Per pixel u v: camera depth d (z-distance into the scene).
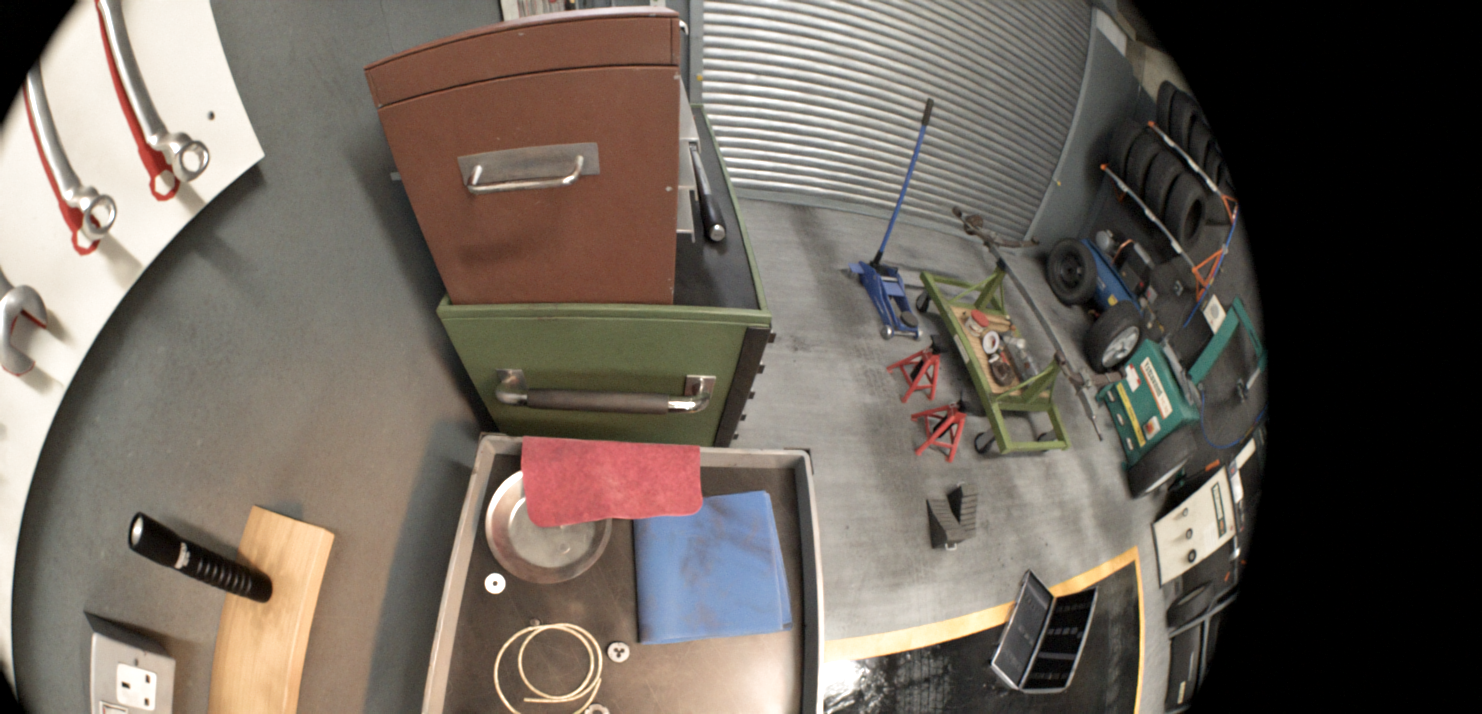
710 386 0.620
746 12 1.454
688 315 0.508
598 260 0.472
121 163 0.098
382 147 0.453
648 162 0.361
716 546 0.455
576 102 0.314
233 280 0.266
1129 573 0.665
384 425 0.545
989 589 0.959
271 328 0.326
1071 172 1.362
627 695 0.367
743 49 1.658
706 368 0.590
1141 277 0.954
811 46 1.533
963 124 1.565
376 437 0.526
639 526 0.470
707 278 0.557
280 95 0.252
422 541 0.645
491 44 0.264
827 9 1.309
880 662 0.925
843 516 1.240
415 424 0.632
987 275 1.989
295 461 0.368
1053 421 1.130
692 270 0.569
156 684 0.109
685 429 0.739
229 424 0.276
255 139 0.225
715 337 0.535
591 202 0.407
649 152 0.352
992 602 0.926
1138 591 0.567
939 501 1.192
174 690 0.140
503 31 0.255
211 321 0.247
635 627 0.413
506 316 0.545
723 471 0.517
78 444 0.108
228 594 0.242
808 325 1.765
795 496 0.486
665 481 0.502
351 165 0.401
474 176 0.367
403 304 0.575
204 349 0.242
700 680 0.370
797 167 2.237
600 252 0.462
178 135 0.122
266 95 0.234
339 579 0.424
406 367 0.598
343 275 0.431
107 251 0.111
